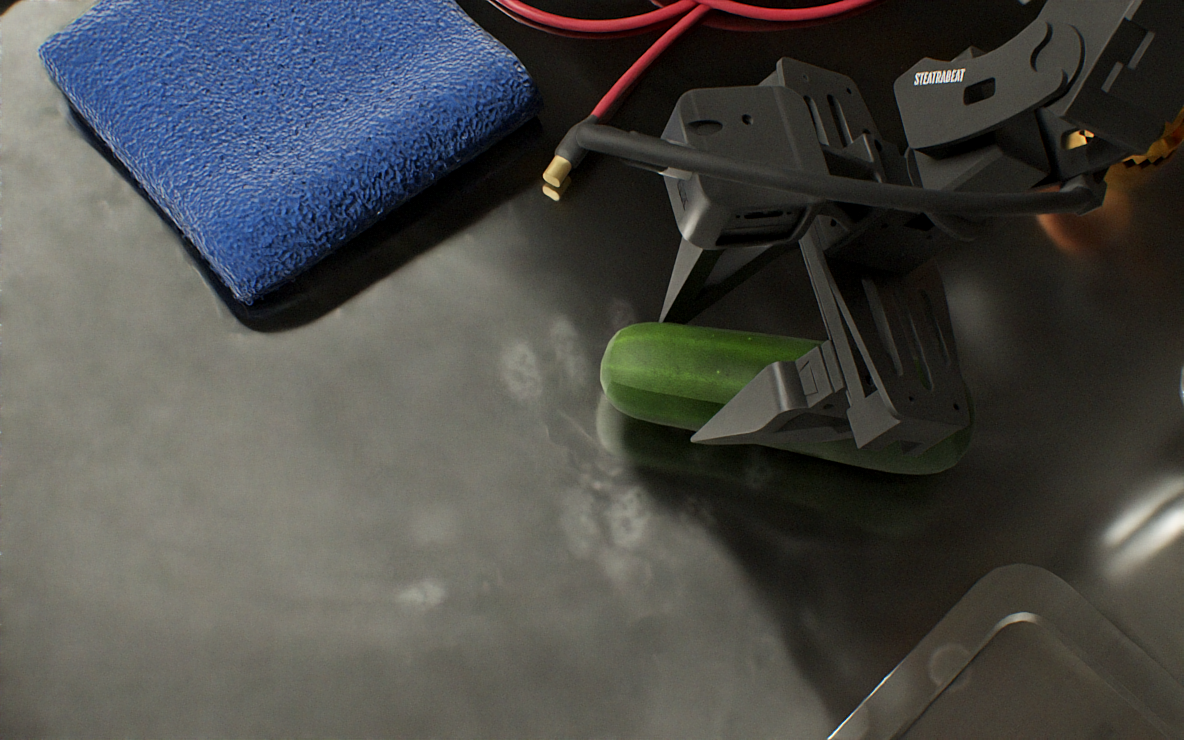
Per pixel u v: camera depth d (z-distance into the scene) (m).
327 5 0.883
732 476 0.820
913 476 0.822
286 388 0.829
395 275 0.852
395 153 0.845
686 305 0.811
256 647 0.783
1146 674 0.785
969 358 0.845
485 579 0.798
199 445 0.817
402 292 0.849
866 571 0.805
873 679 0.786
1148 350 0.850
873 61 0.905
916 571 0.805
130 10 0.875
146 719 0.770
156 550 0.798
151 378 0.829
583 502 0.813
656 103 0.892
